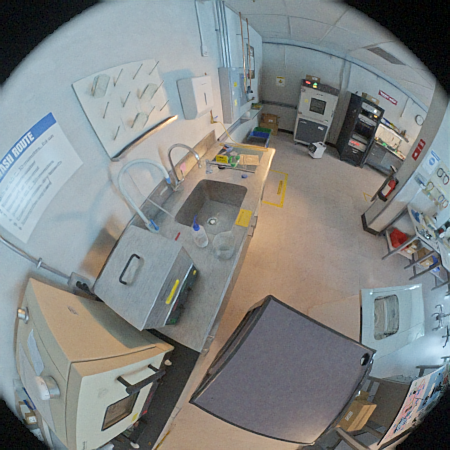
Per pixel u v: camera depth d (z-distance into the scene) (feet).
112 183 2.019
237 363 1.453
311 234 5.960
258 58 4.982
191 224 4.014
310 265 5.333
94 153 1.479
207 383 1.329
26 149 0.476
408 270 4.198
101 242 2.143
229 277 2.491
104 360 0.745
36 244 0.985
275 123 9.744
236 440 2.203
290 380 1.246
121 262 1.685
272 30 2.333
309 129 8.055
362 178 7.695
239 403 1.163
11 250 0.595
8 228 0.523
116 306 1.415
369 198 6.745
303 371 1.277
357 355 1.184
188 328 2.141
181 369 1.806
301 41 2.926
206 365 4.007
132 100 1.504
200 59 2.075
